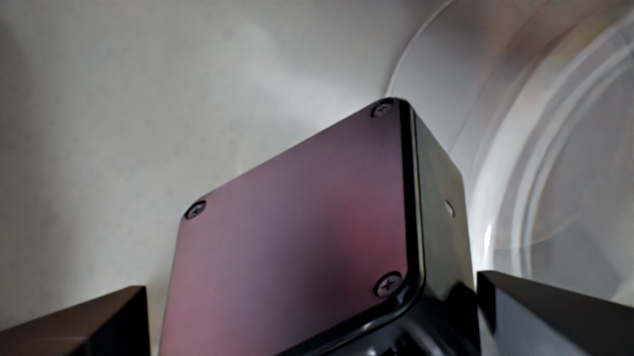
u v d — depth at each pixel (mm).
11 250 378
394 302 129
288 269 143
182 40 382
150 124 387
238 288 146
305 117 418
